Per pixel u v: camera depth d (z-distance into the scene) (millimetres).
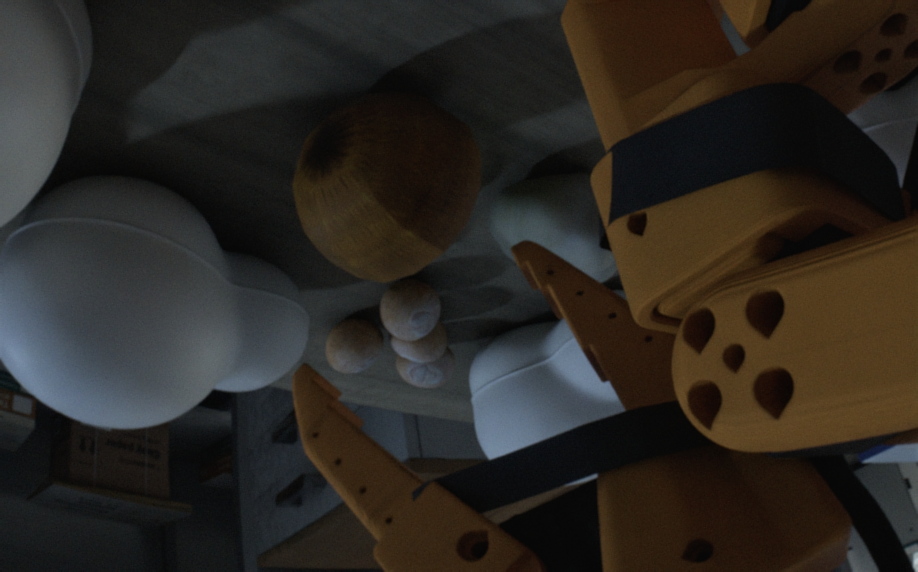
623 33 151
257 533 1314
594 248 245
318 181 195
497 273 319
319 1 200
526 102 244
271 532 1247
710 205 105
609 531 102
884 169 120
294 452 1235
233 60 208
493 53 226
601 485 109
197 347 210
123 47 196
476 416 343
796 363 80
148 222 215
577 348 317
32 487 1812
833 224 102
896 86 279
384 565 109
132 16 189
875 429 72
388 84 227
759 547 97
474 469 120
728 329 89
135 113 214
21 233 202
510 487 114
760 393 83
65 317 185
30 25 136
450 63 225
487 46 223
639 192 115
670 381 131
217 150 233
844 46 118
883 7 114
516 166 267
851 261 80
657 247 109
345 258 198
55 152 153
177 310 206
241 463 1861
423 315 295
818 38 120
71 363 185
